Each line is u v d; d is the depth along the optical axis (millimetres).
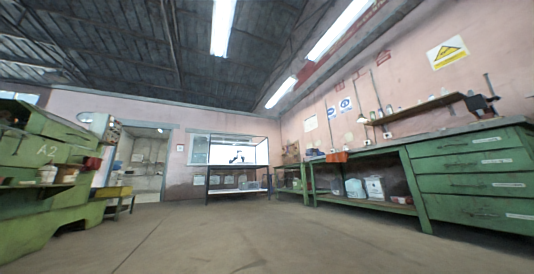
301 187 2522
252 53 4991
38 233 921
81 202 1333
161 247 919
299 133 3719
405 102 1765
